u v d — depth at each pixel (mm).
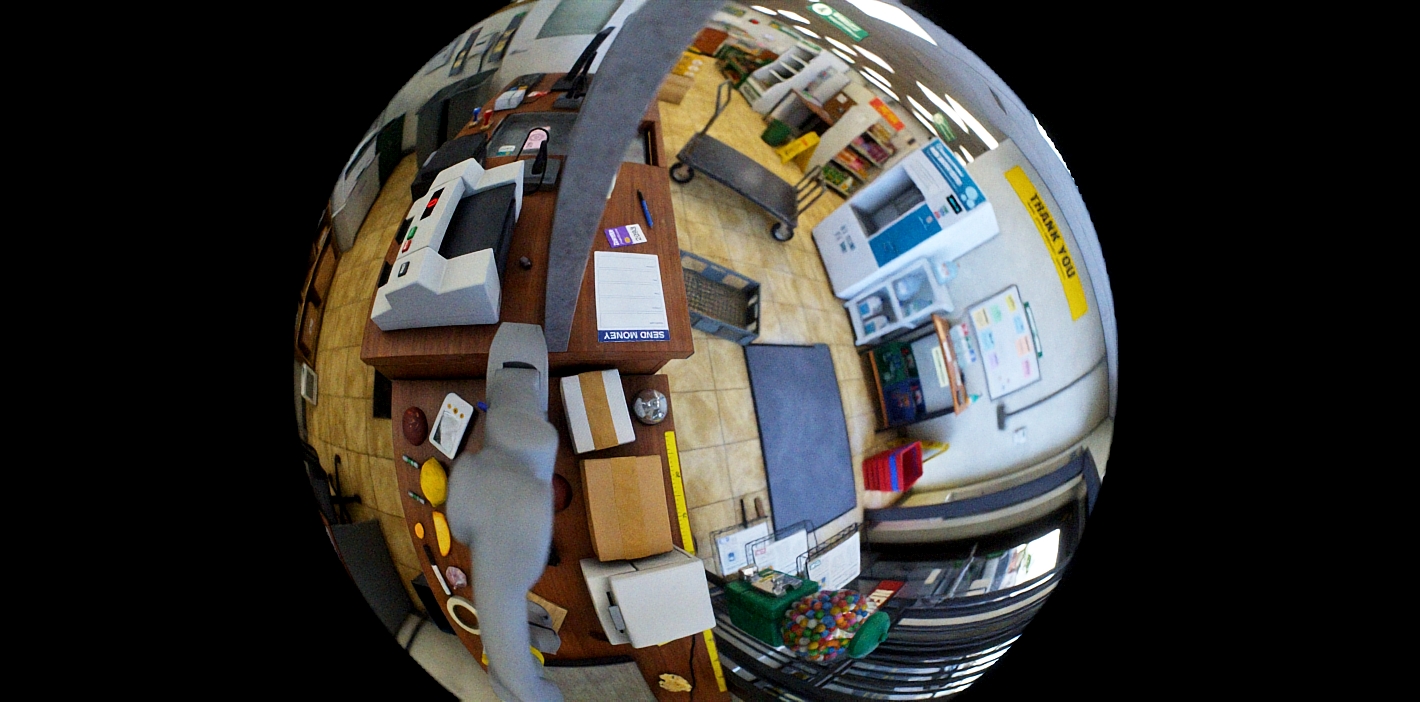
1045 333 1060
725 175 1977
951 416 2065
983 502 1120
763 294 2160
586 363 576
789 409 1954
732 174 2025
